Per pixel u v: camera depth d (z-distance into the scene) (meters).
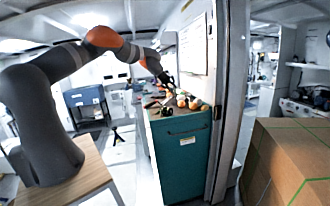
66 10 0.956
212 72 0.806
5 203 0.993
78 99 2.493
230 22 0.550
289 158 0.529
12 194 1.131
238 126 0.789
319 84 1.579
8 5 0.541
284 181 0.536
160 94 1.278
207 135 0.874
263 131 0.828
